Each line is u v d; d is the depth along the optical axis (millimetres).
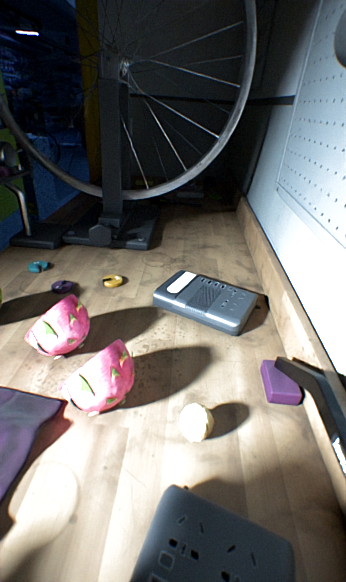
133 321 513
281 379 394
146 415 361
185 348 464
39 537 257
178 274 600
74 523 266
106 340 468
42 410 353
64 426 342
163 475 304
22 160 3169
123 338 475
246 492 295
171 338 482
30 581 235
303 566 252
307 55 497
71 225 817
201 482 300
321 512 285
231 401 386
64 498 281
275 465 319
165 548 231
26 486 288
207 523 246
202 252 768
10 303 534
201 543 235
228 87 1524
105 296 572
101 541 256
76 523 266
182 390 396
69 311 401
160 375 415
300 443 342
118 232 763
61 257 696
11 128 762
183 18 1400
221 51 1452
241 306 518
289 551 236
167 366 430
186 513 251
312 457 329
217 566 224
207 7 1375
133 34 1443
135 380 405
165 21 1410
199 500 260
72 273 637
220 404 381
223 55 1459
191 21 1404
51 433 334
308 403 372
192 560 226
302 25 599
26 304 534
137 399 379
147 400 379
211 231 900
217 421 360
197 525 245
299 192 485
